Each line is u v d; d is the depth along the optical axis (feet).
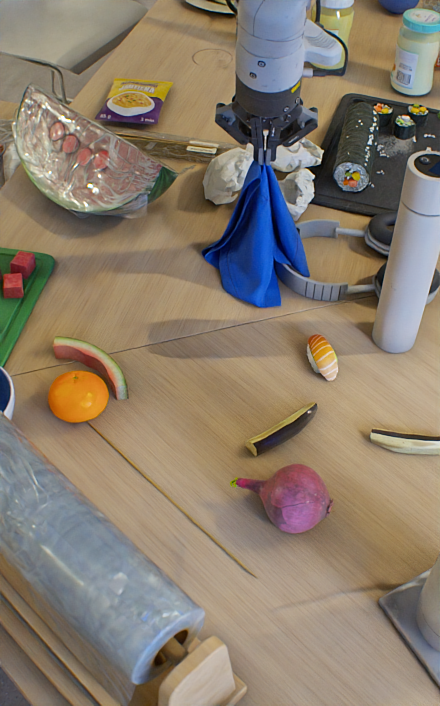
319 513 2.710
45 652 2.413
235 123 3.104
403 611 2.594
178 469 2.989
